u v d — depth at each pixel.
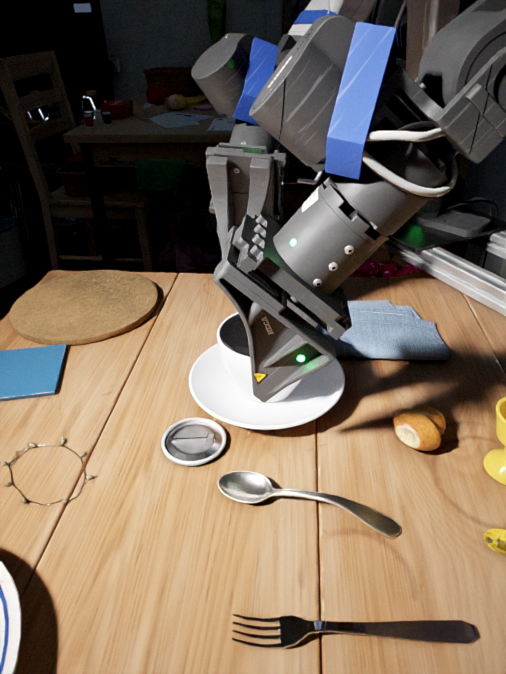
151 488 0.414
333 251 0.321
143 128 1.739
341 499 0.379
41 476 0.428
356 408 0.492
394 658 0.303
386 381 0.526
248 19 2.349
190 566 0.356
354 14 0.560
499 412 0.393
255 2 2.310
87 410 0.497
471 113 0.265
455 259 0.703
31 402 0.509
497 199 1.792
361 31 0.261
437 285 0.703
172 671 0.299
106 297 0.672
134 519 0.389
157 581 0.347
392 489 0.409
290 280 0.324
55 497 0.409
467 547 0.364
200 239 2.407
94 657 0.307
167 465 0.435
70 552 0.367
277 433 0.465
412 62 0.678
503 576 0.345
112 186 2.110
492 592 0.335
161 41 2.431
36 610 0.332
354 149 0.277
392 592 0.337
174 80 2.306
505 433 0.389
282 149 2.748
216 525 0.383
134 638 0.316
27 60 1.947
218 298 0.684
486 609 0.326
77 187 2.020
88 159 1.760
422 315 0.636
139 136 1.663
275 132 0.292
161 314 0.652
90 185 1.810
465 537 0.370
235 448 0.450
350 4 0.551
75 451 0.451
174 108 2.027
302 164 3.685
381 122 0.302
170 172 1.684
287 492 0.391
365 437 0.458
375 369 0.544
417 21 0.645
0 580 0.329
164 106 2.010
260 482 0.411
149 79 2.323
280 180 0.537
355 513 0.374
